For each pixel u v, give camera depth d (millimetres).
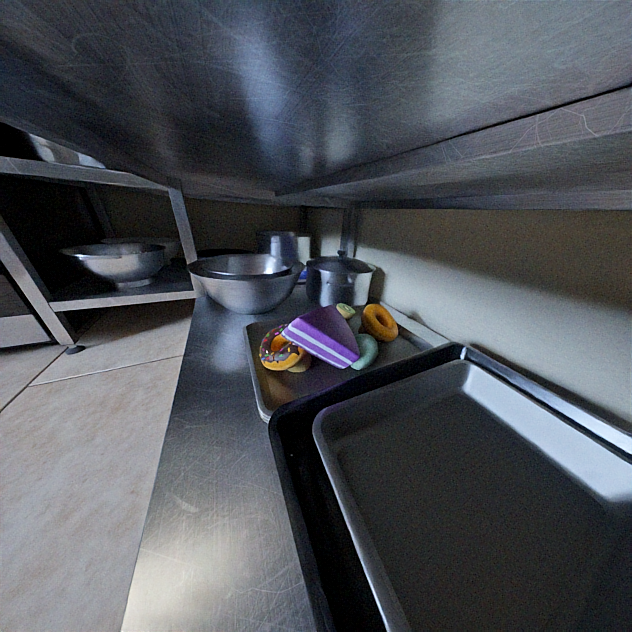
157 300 654
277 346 361
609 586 155
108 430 418
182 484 210
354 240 815
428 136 149
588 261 312
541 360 378
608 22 60
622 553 173
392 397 280
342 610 147
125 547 279
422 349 440
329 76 93
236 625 141
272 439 198
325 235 1091
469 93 97
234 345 430
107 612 234
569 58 74
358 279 594
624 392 300
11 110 118
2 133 536
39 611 231
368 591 157
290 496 159
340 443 252
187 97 121
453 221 483
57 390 494
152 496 200
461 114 116
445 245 509
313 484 216
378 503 203
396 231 645
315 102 116
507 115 113
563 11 58
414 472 230
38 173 442
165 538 175
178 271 874
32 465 355
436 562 170
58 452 375
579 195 295
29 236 564
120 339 692
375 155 202
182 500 199
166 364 601
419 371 349
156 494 201
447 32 67
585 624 142
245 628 140
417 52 76
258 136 176
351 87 100
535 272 367
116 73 104
